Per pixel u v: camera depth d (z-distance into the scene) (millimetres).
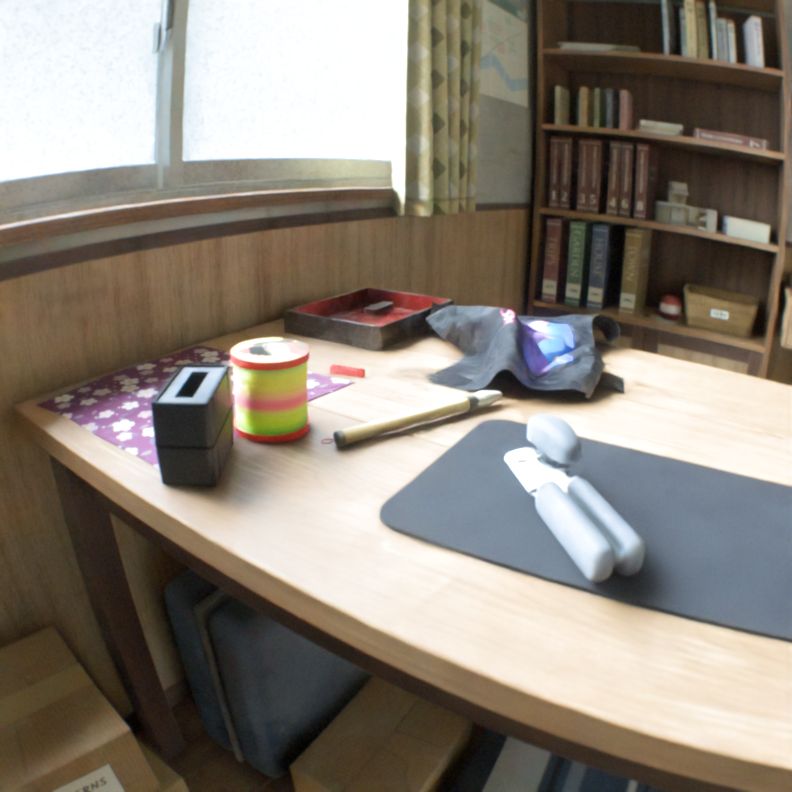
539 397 720
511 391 737
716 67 1437
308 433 612
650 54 1523
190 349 881
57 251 683
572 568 396
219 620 738
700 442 598
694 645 314
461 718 904
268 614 498
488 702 315
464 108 1349
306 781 786
